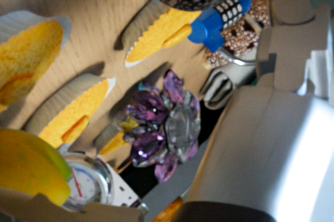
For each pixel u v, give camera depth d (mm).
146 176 1927
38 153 326
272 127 217
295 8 275
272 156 209
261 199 202
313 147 216
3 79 253
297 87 233
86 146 672
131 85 582
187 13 410
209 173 214
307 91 236
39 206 254
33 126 412
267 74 248
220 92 1017
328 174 223
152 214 1499
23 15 260
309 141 215
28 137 333
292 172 206
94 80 416
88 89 403
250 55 928
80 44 364
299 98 225
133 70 534
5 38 242
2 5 247
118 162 1043
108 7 348
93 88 410
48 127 406
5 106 284
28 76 272
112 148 683
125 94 596
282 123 218
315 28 260
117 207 249
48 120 400
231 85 964
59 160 340
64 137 424
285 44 256
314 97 225
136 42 402
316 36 256
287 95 227
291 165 207
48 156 335
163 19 396
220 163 214
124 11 376
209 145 223
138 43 403
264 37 269
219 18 514
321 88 259
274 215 200
